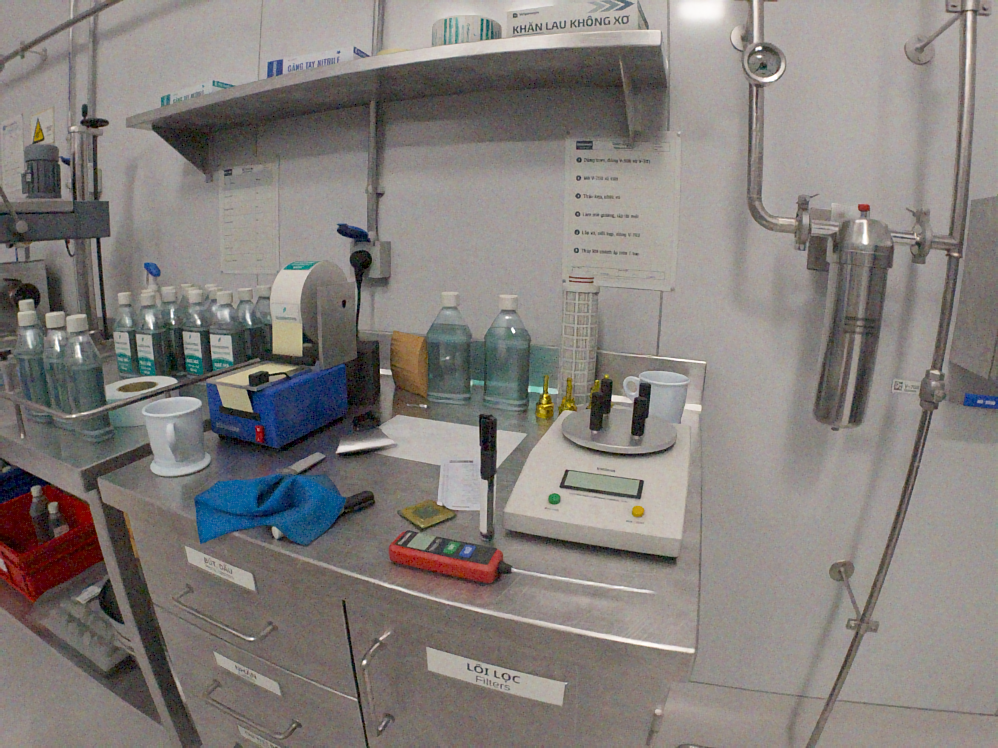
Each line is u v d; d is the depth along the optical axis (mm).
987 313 739
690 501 650
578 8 816
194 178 1399
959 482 909
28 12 1555
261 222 1340
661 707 446
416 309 1244
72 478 667
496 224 1135
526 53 814
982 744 964
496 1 1013
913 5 747
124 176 1509
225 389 757
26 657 1202
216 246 1419
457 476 718
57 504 1382
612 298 1089
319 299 827
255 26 1220
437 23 902
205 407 956
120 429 817
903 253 867
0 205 1030
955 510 921
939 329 710
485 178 1119
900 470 951
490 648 495
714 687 1205
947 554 943
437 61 861
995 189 773
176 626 706
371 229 1206
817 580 1061
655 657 402
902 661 1023
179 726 844
